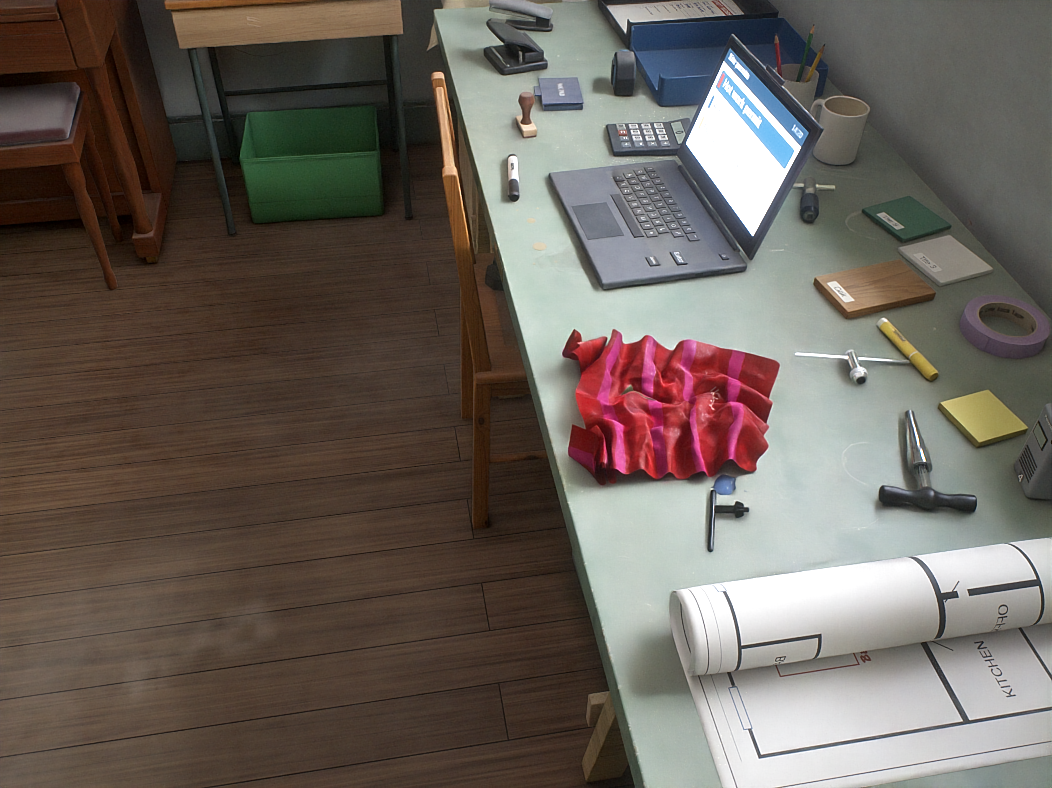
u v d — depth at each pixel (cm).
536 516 209.5
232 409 233.4
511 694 178.0
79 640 185.6
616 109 185.6
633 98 189.1
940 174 168.5
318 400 236.0
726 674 95.7
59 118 238.5
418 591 194.7
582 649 185.1
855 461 117.4
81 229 290.6
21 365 244.6
